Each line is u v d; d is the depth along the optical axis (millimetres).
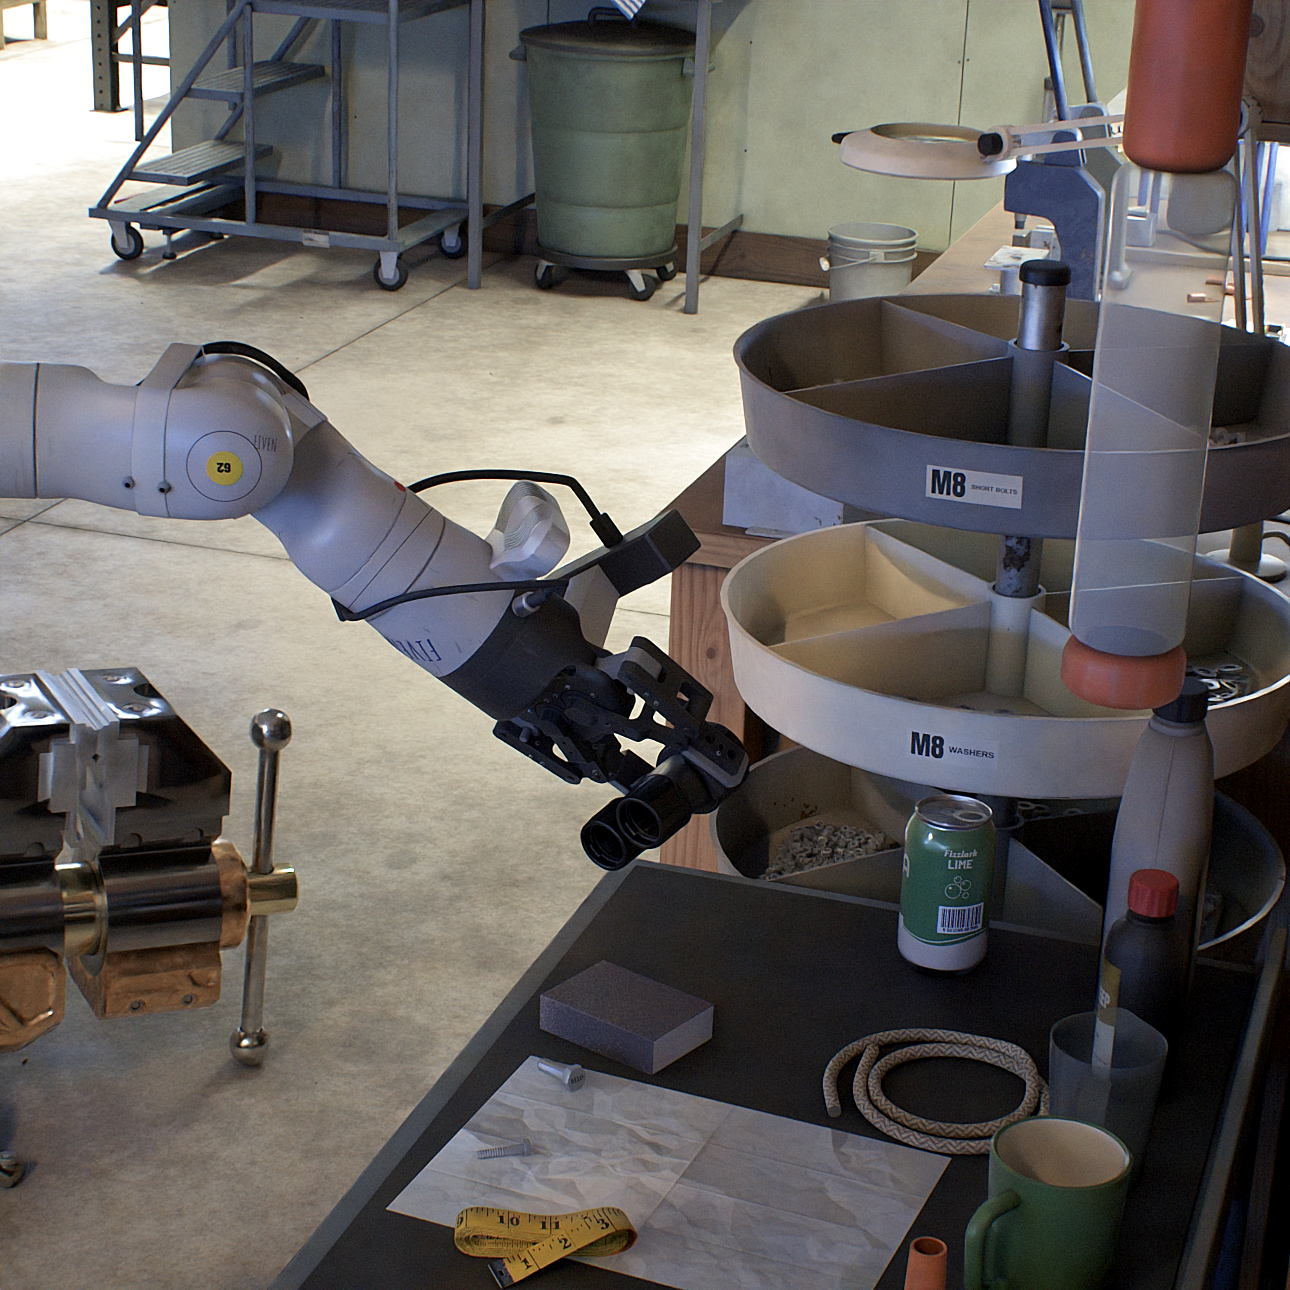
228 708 4650
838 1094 1799
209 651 4900
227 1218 3181
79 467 1349
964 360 2389
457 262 7911
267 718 3349
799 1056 1845
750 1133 1748
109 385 1348
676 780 1462
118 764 3192
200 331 7053
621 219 7431
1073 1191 1523
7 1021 3237
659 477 5996
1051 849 2484
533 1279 1586
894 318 2484
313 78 7878
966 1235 1525
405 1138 1733
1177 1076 1838
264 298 7414
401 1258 1601
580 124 7325
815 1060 1841
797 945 2000
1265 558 2703
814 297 7660
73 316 7152
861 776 2648
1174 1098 1810
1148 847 1838
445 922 3920
